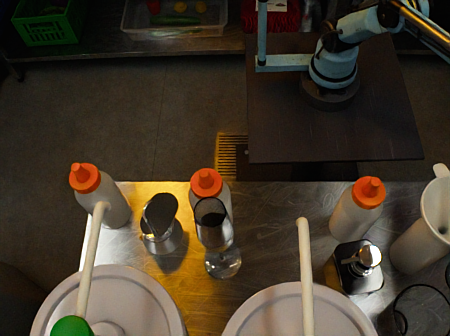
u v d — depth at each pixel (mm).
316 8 2043
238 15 2043
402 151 980
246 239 762
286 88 1090
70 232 1735
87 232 785
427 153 1830
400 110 1038
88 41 2016
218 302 709
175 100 2050
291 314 517
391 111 1038
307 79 1042
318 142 1004
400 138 998
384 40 1160
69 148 1946
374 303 692
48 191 1838
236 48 1932
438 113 1933
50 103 2089
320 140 1007
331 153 988
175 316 517
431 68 2072
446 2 2035
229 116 1985
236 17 2037
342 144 998
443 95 1984
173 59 2185
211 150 1898
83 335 406
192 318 698
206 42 1962
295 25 1911
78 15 1986
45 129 2009
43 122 2031
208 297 714
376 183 574
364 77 1096
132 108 2040
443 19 1974
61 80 2162
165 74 2137
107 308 531
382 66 1112
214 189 620
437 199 566
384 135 1004
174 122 1985
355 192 606
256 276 728
